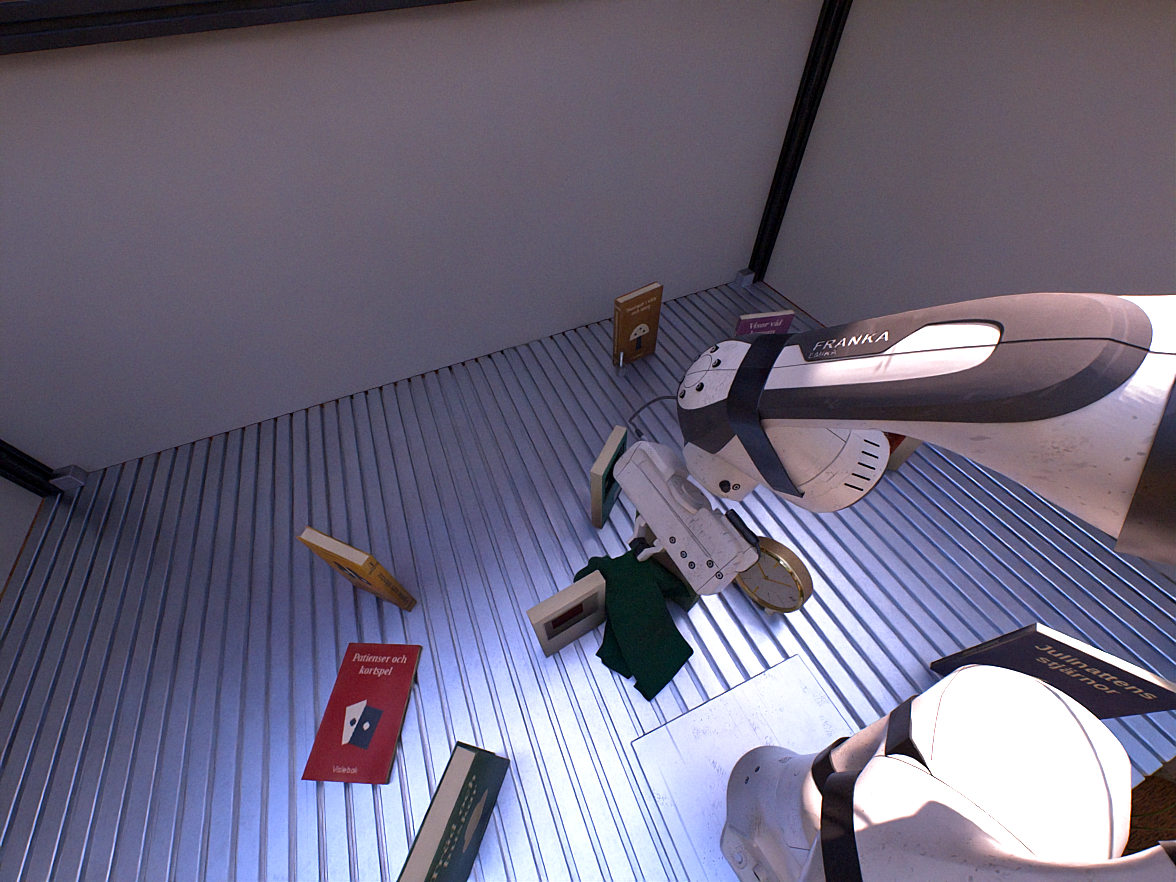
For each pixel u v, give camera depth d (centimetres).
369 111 71.5
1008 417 17.0
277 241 79.4
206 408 96.4
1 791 60.4
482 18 68.8
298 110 68.1
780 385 26.6
